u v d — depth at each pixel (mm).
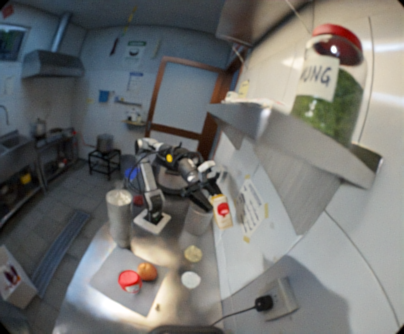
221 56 1769
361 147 127
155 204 645
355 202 132
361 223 111
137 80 1853
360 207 121
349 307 54
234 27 583
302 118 119
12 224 529
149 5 913
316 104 103
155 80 1883
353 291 67
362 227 107
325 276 131
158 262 513
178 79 1777
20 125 818
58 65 848
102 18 1015
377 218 86
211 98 1902
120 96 1935
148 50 1657
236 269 415
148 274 392
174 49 1689
